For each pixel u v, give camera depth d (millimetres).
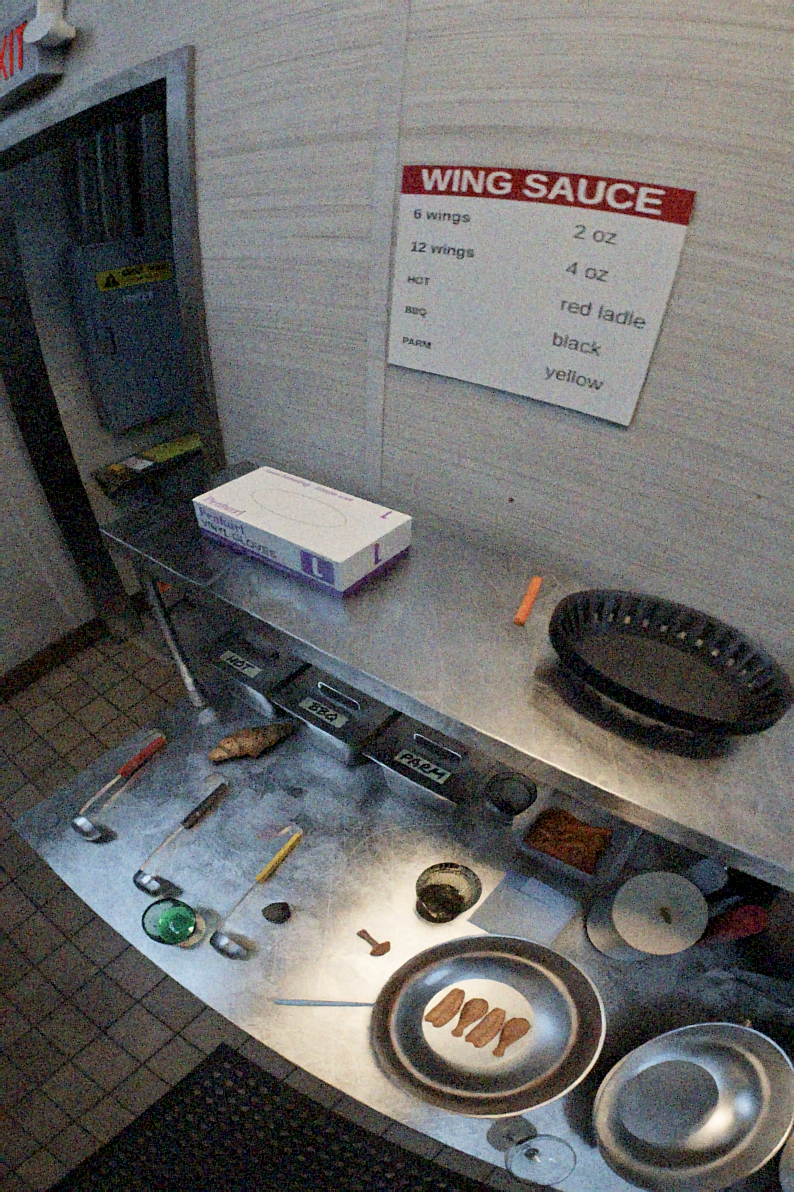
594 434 571
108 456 1894
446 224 480
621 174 364
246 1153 851
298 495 681
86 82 497
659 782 460
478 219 460
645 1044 526
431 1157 892
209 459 971
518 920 765
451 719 512
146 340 1631
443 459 707
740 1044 547
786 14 177
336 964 698
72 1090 913
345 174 485
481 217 457
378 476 787
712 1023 544
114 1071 993
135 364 1655
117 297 1441
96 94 499
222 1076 1034
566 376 539
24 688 2042
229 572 653
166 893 740
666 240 388
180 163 549
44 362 1384
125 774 911
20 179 998
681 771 469
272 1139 903
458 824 906
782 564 539
